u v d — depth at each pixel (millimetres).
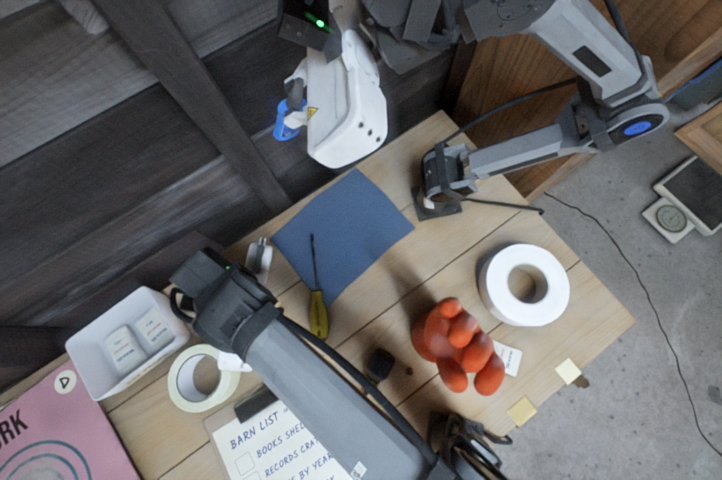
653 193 1537
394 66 314
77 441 601
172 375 597
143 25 301
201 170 640
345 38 318
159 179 594
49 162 450
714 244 1463
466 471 234
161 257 794
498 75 671
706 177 1491
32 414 615
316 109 338
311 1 279
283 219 732
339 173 1015
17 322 674
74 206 531
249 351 310
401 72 326
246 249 714
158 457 605
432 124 793
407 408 619
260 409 609
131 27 297
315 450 598
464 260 697
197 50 448
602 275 1435
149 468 600
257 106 595
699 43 385
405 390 628
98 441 600
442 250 704
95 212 567
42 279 618
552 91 587
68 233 568
